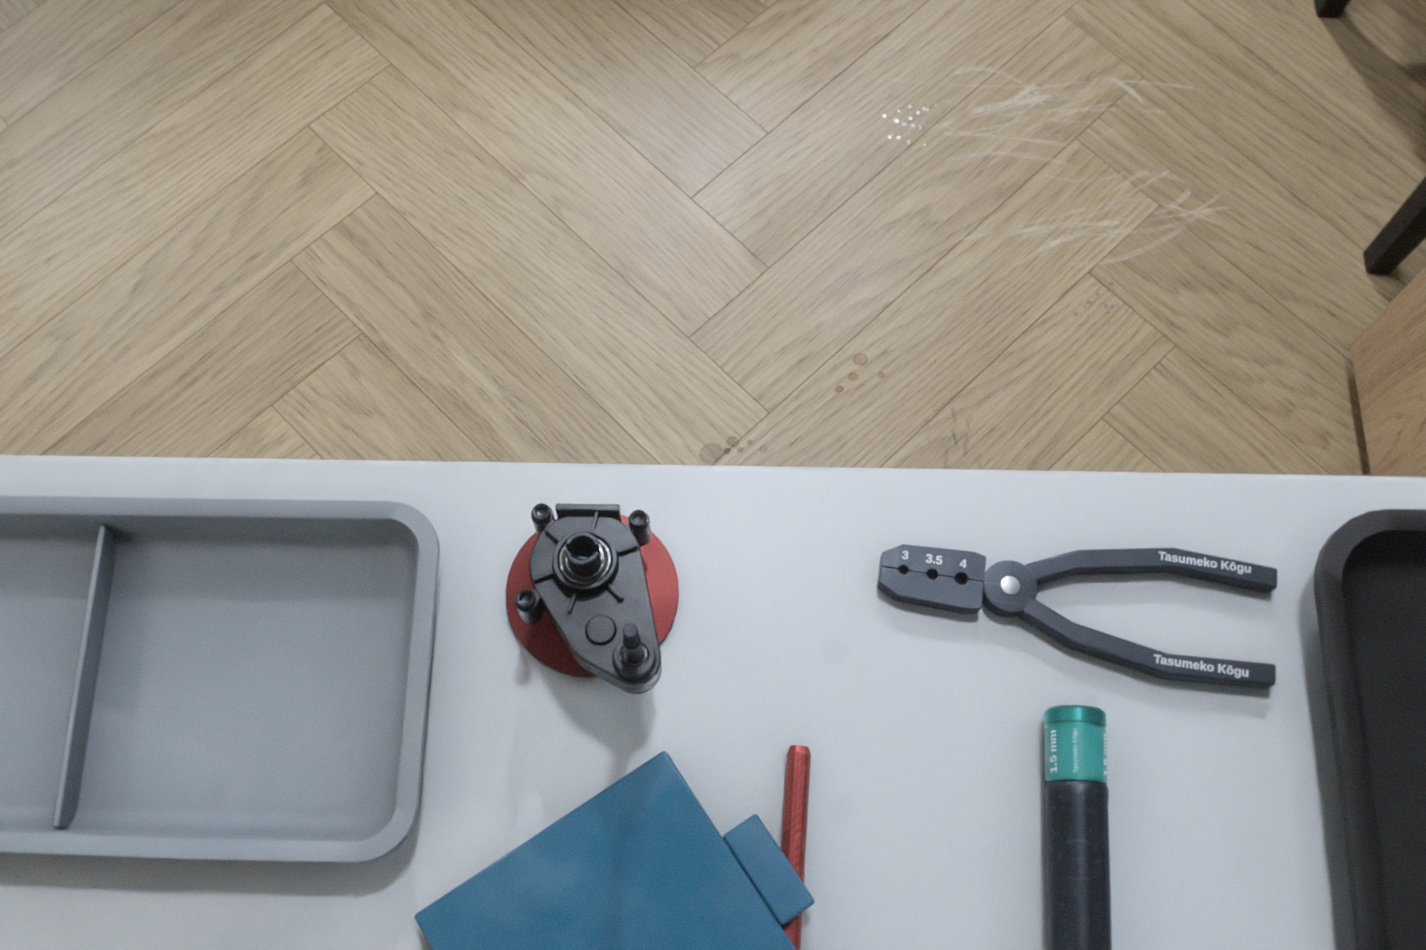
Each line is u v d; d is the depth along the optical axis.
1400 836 0.414
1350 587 0.438
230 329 1.421
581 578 0.402
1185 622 0.438
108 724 0.422
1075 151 1.500
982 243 1.460
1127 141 1.504
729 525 0.448
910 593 0.433
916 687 0.430
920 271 1.449
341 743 0.421
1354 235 1.467
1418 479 0.455
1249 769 0.422
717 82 1.527
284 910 0.407
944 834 0.415
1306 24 1.561
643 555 0.440
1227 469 1.375
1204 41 1.551
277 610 0.435
